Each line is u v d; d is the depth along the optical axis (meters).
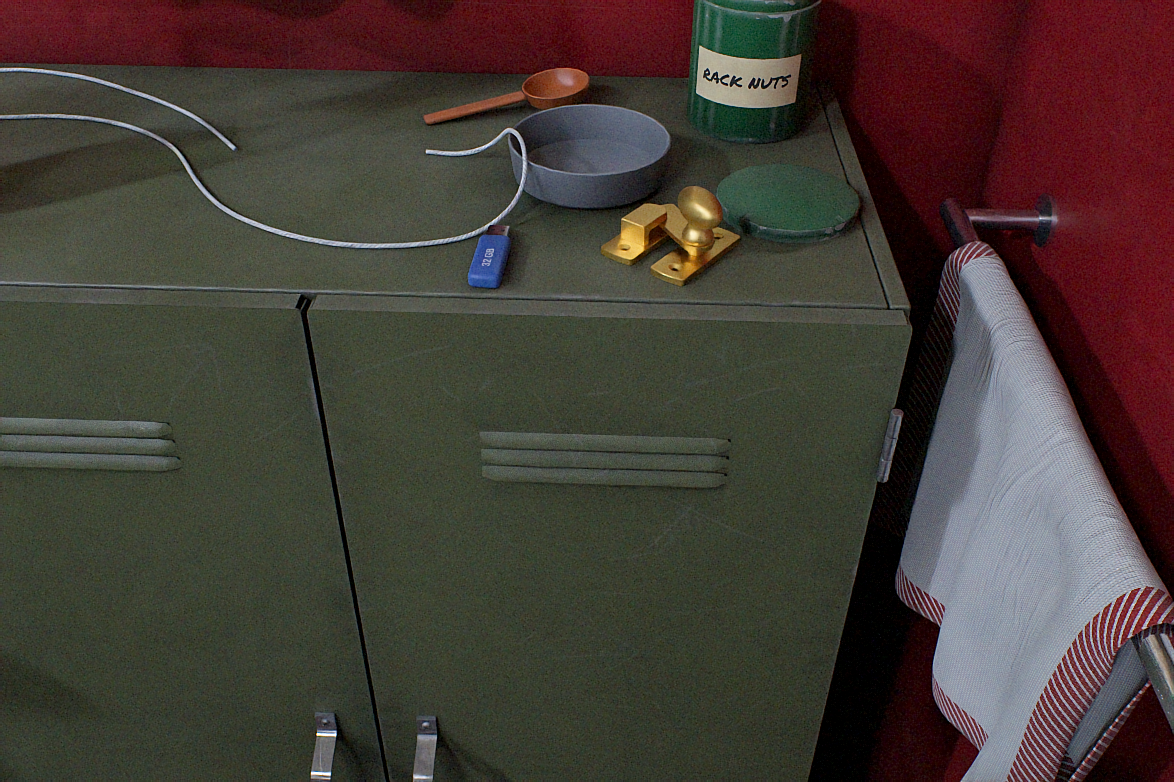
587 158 0.705
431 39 0.811
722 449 0.621
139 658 0.758
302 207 0.656
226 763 0.833
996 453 0.628
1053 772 0.538
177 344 0.591
